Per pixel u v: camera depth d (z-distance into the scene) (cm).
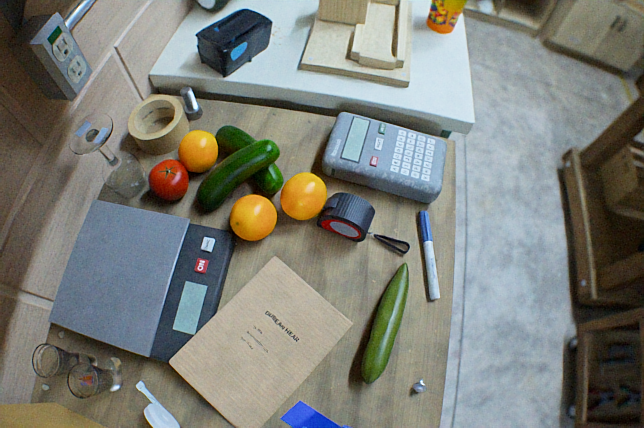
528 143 172.7
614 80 206.1
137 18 52.5
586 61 211.2
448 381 123.6
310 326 46.3
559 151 172.2
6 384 34.8
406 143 53.5
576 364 125.9
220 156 57.0
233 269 49.4
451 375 124.6
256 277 48.6
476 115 178.0
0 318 34.3
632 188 122.6
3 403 33.8
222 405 40.9
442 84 61.7
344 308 47.9
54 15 30.4
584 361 112.0
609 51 189.8
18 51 29.5
